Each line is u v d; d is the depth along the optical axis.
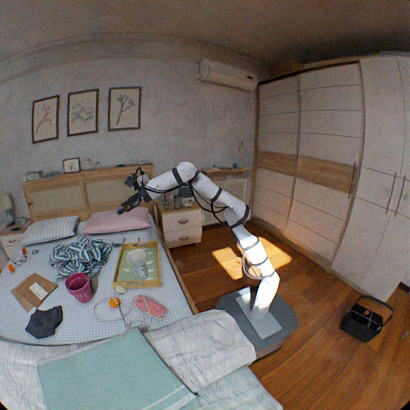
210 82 1.818
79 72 1.140
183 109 1.825
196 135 2.004
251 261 0.744
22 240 0.836
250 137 2.347
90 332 0.465
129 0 0.629
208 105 1.932
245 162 2.446
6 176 1.039
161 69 1.536
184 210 1.800
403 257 0.652
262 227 2.545
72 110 1.268
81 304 0.592
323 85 1.178
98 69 1.230
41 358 0.192
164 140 1.860
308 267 1.593
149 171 1.710
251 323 0.779
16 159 1.074
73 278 0.636
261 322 0.775
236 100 2.061
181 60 1.578
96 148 1.548
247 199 2.689
